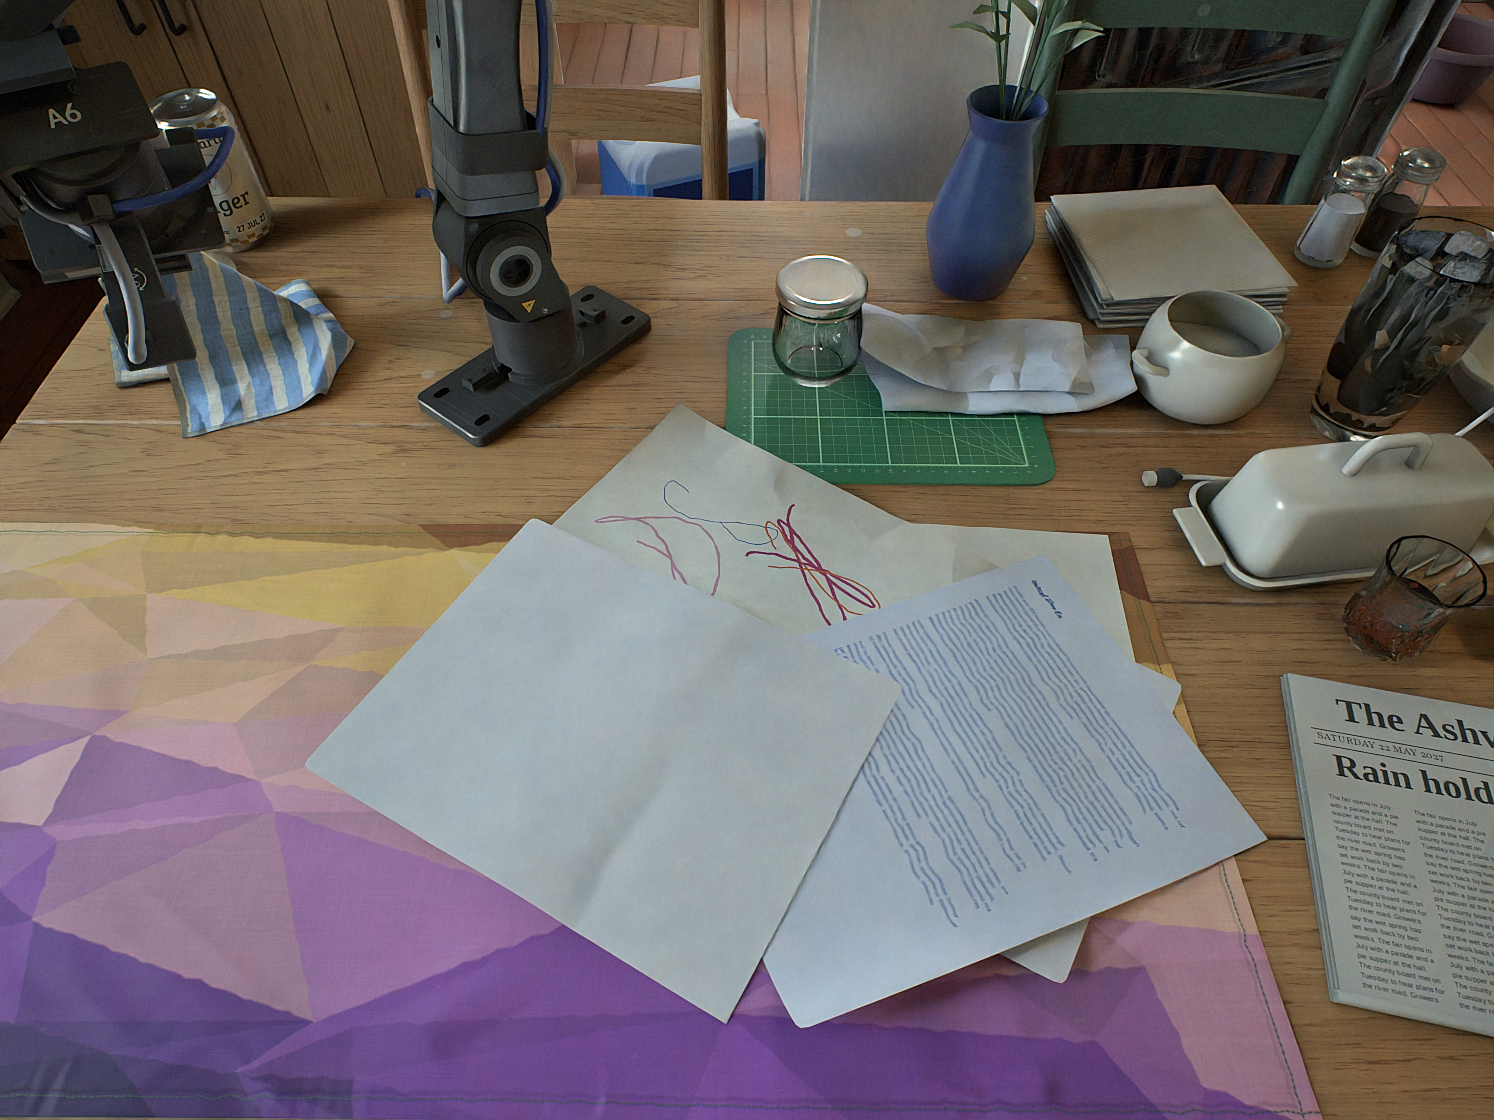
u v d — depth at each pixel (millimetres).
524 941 483
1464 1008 460
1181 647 597
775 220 899
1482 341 781
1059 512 668
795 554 639
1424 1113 437
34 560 637
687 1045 453
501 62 562
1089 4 1012
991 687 575
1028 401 717
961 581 625
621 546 646
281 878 502
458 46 553
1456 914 488
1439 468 608
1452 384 755
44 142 471
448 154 603
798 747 548
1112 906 490
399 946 481
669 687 570
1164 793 533
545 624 603
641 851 511
